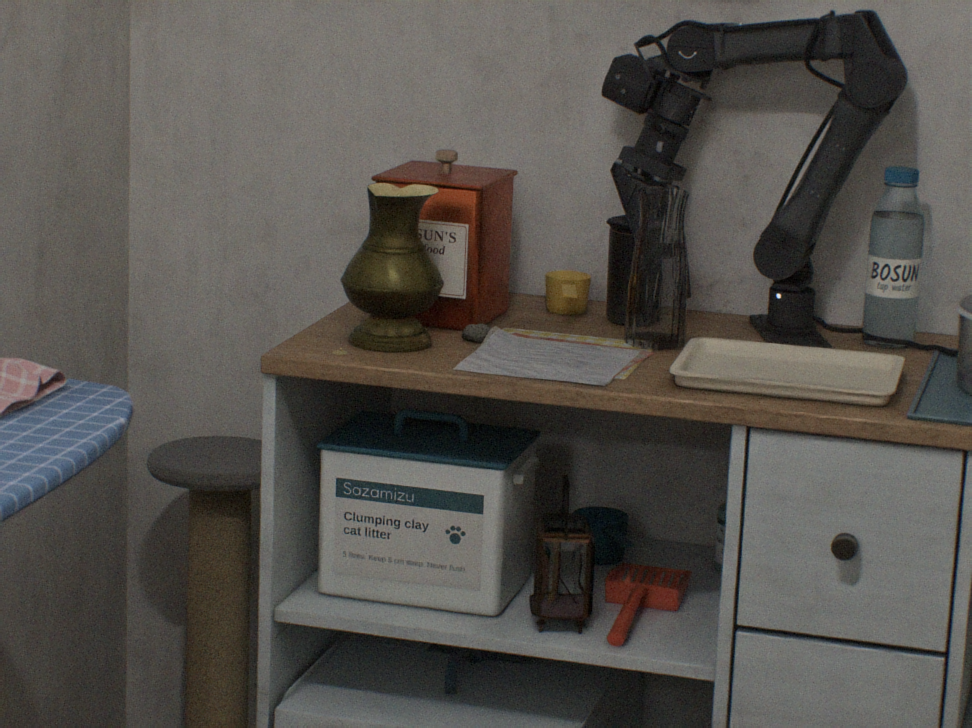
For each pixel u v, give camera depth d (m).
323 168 3.528
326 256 3.557
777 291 3.242
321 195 3.538
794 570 2.947
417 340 3.117
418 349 3.114
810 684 2.974
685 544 3.492
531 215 3.460
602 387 2.968
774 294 3.246
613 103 3.393
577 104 3.407
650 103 3.274
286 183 3.549
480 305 3.234
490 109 3.442
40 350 3.376
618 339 3.220
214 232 3.596
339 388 3.331
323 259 3.559
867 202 3.328
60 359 3.443
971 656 3.099
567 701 3.239
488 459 3.123
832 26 3.137
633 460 3.500
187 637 3.512
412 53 3.455
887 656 2.940
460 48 3.434
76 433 2.607
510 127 3.440
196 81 3.551
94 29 3.440
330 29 3.479
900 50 3.271
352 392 3.390
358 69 3.481
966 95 3.261
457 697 3.237
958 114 3.269
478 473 3.116
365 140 3.502
